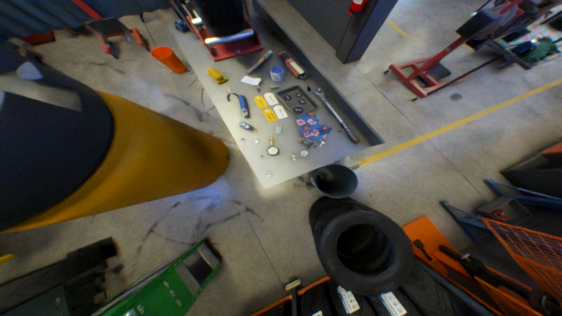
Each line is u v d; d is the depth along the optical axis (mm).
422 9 2312
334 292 891
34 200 384
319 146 648
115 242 1237
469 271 929
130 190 623
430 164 1540
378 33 2113
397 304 732
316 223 983
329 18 1764
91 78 1720
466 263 935
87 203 523
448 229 1355
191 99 1680
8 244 1208
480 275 896
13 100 328
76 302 1012
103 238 1243
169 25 2022
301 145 647
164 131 738
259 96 715
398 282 730
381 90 1808
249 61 781
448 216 1389
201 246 1148
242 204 1360
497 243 1241
